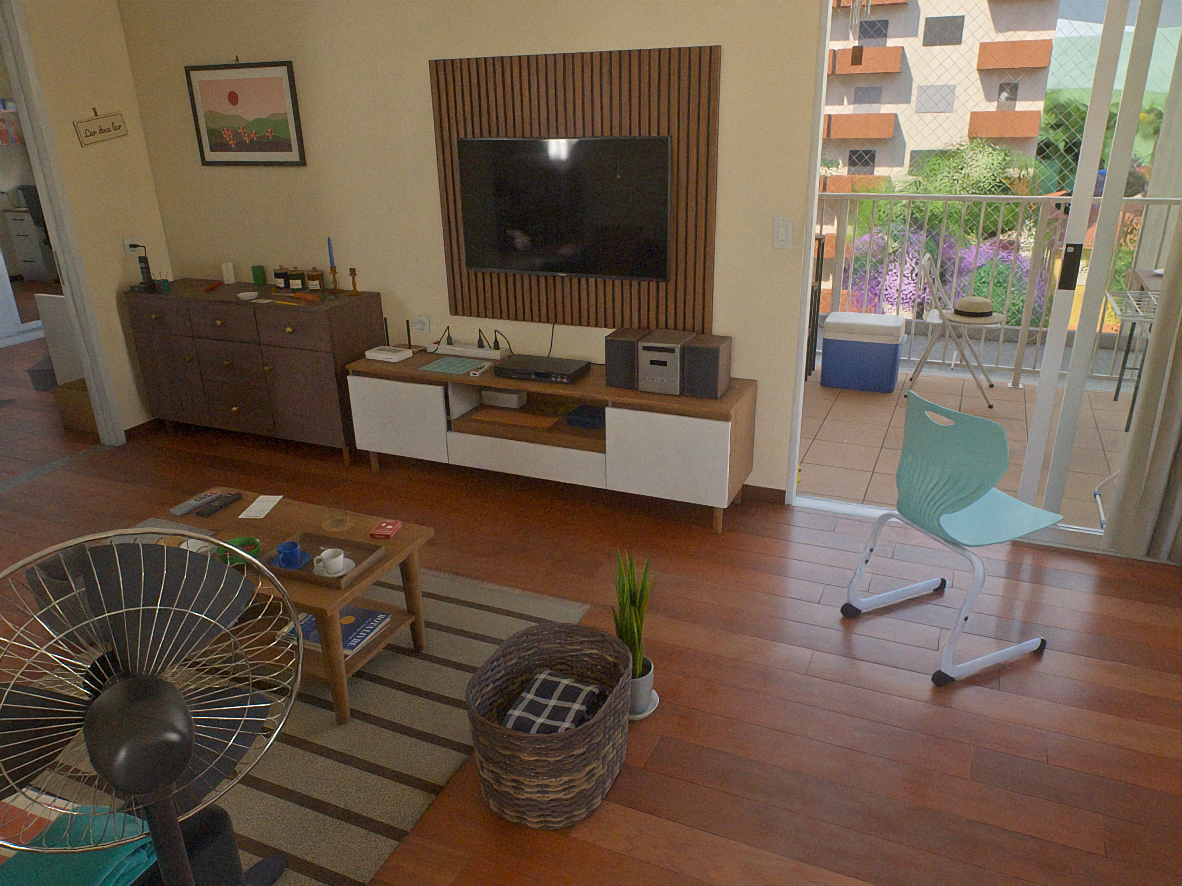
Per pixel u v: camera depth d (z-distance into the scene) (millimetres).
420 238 4010
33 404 5280
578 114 3469
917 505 2559
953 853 1988
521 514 3698
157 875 1334
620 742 2214
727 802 2149
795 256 3343
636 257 3501
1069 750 2293
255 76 4055
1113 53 2739
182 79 4250
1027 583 3083
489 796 2119
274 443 4562
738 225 3390
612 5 3293
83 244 4253
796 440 3619
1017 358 5101
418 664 2705
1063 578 3109
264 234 4382
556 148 3478
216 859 1432
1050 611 2912
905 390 5153
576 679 2423
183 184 4485
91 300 4321
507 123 3606
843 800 2146
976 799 2140
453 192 3828
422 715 2476
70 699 962
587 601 3036
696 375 3351
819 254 5187
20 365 6126
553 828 2081
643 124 3376
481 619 2934
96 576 925
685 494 3435
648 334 3524
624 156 3375
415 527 2660
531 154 3530
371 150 3952
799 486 3903
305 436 4208
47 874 1258
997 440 2358
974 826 2061
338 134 3994
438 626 2900
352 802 2170
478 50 3574
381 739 2385
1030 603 2960
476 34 3554
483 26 3529
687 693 2550
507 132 3633
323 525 2674
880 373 5080
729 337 3405
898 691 2537
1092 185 2886
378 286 4205
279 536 2624
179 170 4463
